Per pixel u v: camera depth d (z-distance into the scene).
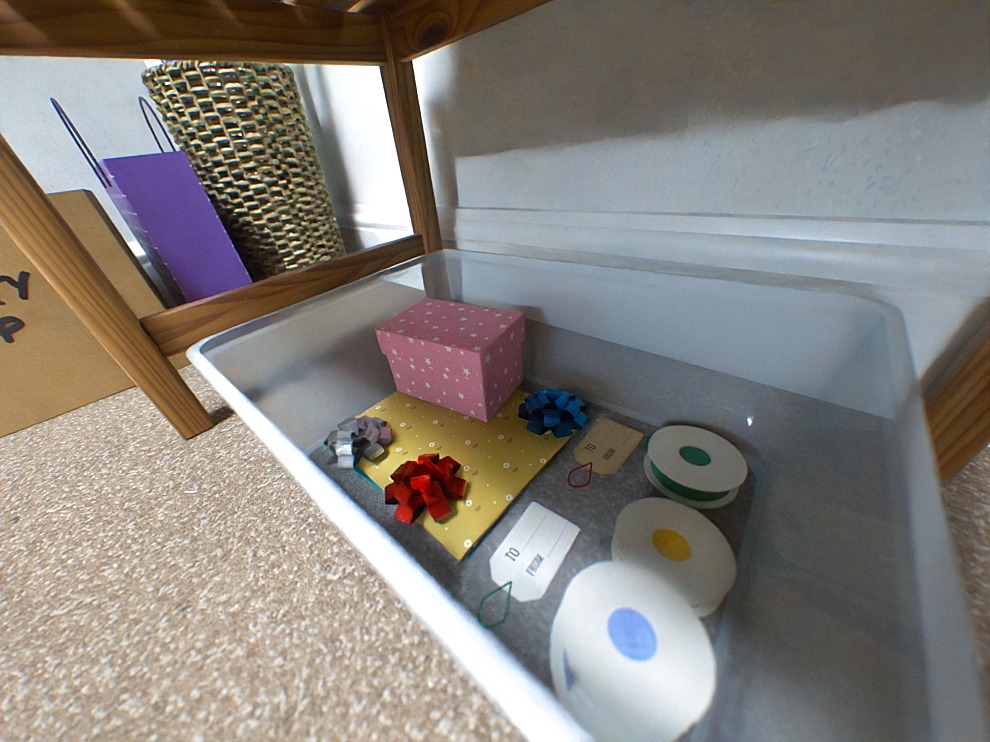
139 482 0.369
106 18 0.282
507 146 0.482
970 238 0.249
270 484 0.345
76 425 0.477
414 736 0.184
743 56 0.290
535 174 0.473
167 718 0.202
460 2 0.353
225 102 0.573
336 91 0.682
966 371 0.230
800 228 0.309
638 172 0.386
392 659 0.213
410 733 0.185
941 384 0.250
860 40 0.247
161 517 0.326
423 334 0.344
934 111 0.240
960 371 0.234
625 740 0.156
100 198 0.698
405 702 0.196
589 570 0.197
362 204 0.813
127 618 0.252
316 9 0.375
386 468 0.323
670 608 0.177
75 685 0.221
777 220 0.319
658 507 0.248
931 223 0.260
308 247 0.731
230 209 0.661
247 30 0.343
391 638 0.223
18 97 0.594
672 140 0.351
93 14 0.277
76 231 0.455
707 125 0.327
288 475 0.352
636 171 0.387
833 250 0.295
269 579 0.264
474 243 0.588
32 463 0.418
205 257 0.595
